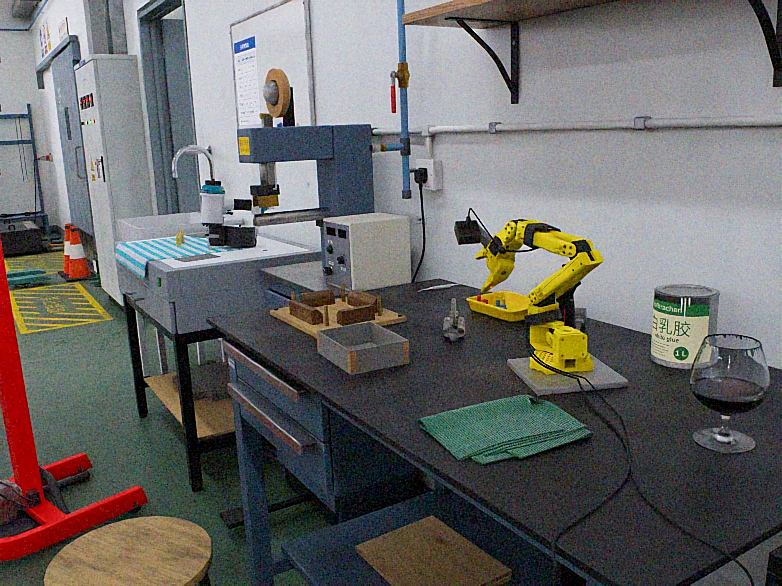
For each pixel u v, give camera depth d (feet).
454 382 3.990
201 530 4.498
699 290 4.146
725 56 4.016
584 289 5.251
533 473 2.906
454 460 3.050
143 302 8.896
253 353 4.771
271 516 7.753
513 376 4.049
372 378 4.105
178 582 3.966
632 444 3.129
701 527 2.458
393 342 4.492
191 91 12.649
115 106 15.584
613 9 4.631
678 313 3.992
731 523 2.472
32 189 32.974
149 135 15.742
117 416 10.725
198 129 12.581
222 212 8.845
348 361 4.181
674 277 4.556
